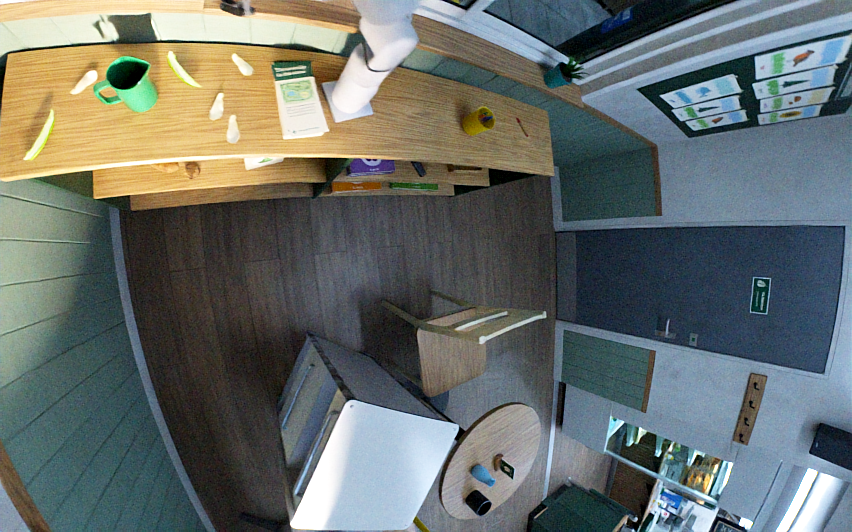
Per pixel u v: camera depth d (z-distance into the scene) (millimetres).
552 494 3053
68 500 396
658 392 1807
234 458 1292
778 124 979
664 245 1699
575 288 2390
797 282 1025
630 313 1977
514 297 2280
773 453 1099
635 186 1807
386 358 1736
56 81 352
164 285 1102
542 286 2463
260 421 1366
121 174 710
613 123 1288
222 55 544
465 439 1123
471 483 1174
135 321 1036
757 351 1228
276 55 612
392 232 1694
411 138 837
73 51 358
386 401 898
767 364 1176
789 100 727
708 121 1109
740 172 1213
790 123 925
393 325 1745
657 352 1809
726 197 1310
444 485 1089
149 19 393
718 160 1307
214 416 1240
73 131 395
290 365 1442
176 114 514
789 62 517
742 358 1307
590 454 3488
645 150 1689
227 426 1275
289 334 1432
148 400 1005
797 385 1022
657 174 1653
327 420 752
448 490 1105
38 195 480
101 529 461
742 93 779
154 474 855
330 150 718
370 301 1657
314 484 681
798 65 513
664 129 1316
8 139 313
